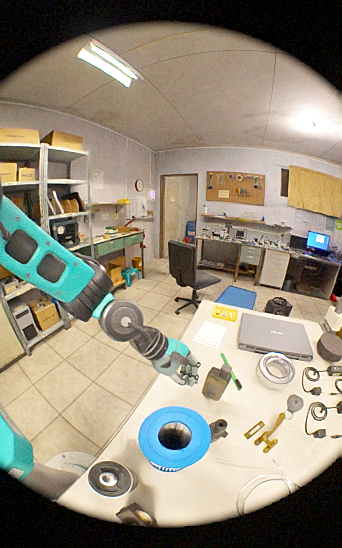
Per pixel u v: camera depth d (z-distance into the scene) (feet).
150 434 0.556
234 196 9.581
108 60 1.783
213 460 0.710
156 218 12.638
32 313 4.629
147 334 0.847
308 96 1.905
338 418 0.621
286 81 1.768
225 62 1.865
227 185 9.512
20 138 2.429
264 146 7.336
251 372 1.518
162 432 0.755
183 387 1.425
